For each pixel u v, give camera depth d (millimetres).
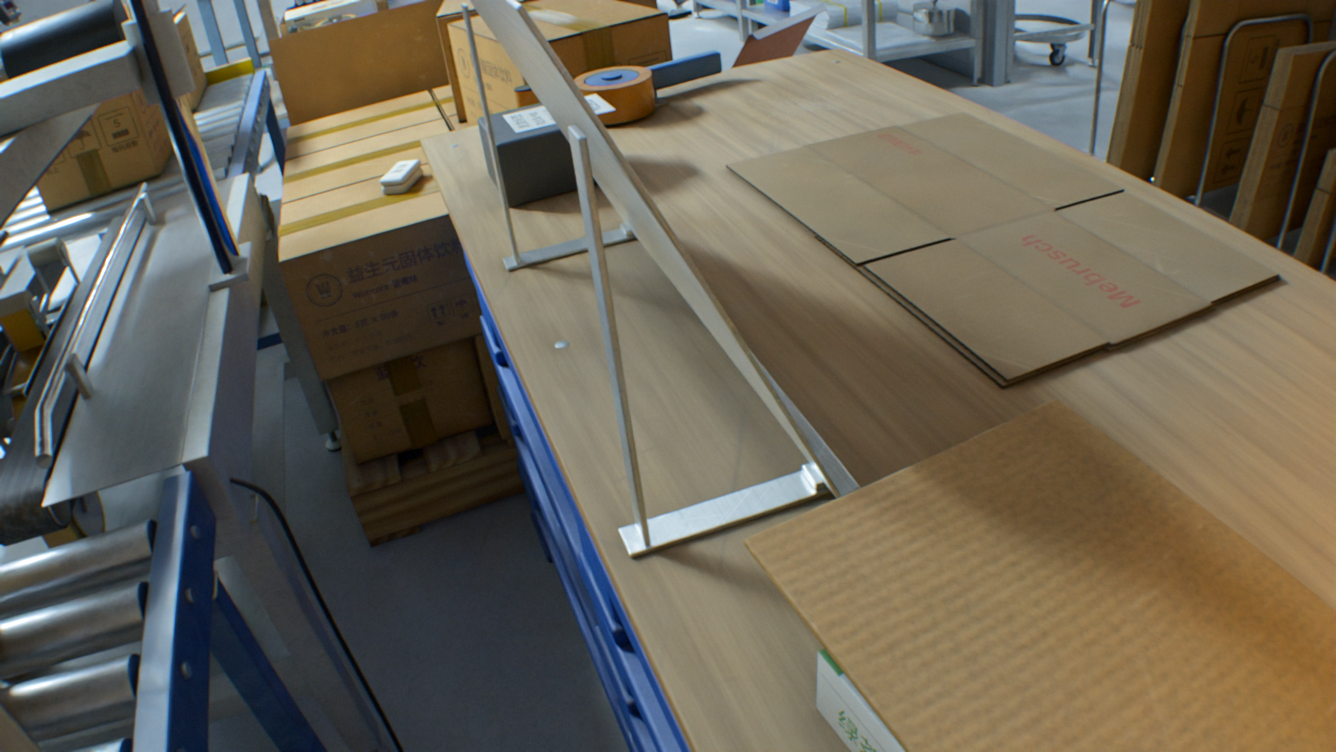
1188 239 720
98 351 1045
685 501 543
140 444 854
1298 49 1486
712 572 492
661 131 1106
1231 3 1661
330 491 1735
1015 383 594
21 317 1092
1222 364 579
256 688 830
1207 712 270
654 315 731
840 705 379
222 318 1067
